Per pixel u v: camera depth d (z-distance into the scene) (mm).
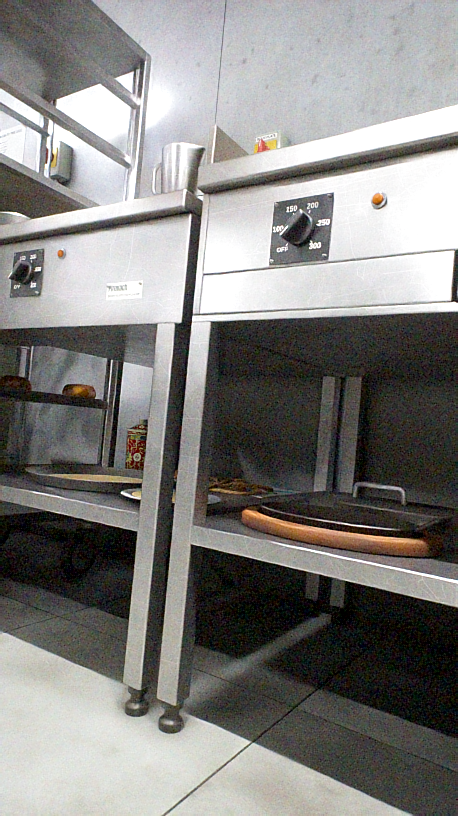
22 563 1695
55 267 1072
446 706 1009
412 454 1379
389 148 707
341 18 1580
